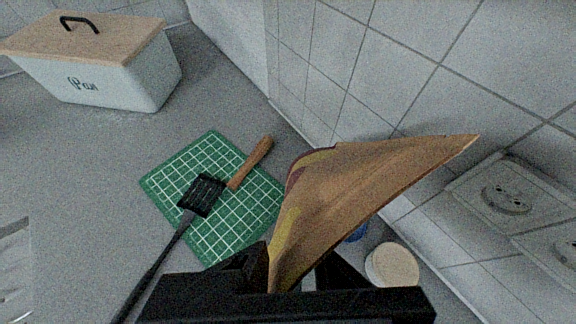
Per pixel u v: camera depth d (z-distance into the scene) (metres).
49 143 0.548
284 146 0.539
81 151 0.534
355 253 0.401
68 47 0.491
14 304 0.664
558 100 0.165
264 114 0.600
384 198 0.088
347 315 0.058
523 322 0.287
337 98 0.375
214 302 0.065
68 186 0.481
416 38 0.225
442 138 0.097
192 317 0.062
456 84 0.216
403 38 0.236
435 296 0.363
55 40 0.508
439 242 0.342
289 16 0.374
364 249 0.405
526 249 0.229
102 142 0.549
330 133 0.447
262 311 0.061
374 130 0.340
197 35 0.838
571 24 0.144
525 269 0.250
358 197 0.105
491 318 0.330
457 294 0.363
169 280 0.074
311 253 0.100
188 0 0.821
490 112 0.204
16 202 0.460
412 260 0.344
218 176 0.490
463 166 0.251
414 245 0.398
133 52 0.486
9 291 0.614
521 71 0.174
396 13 0.230
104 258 0.399
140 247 0.409
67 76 0.531
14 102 0.633
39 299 0.364
